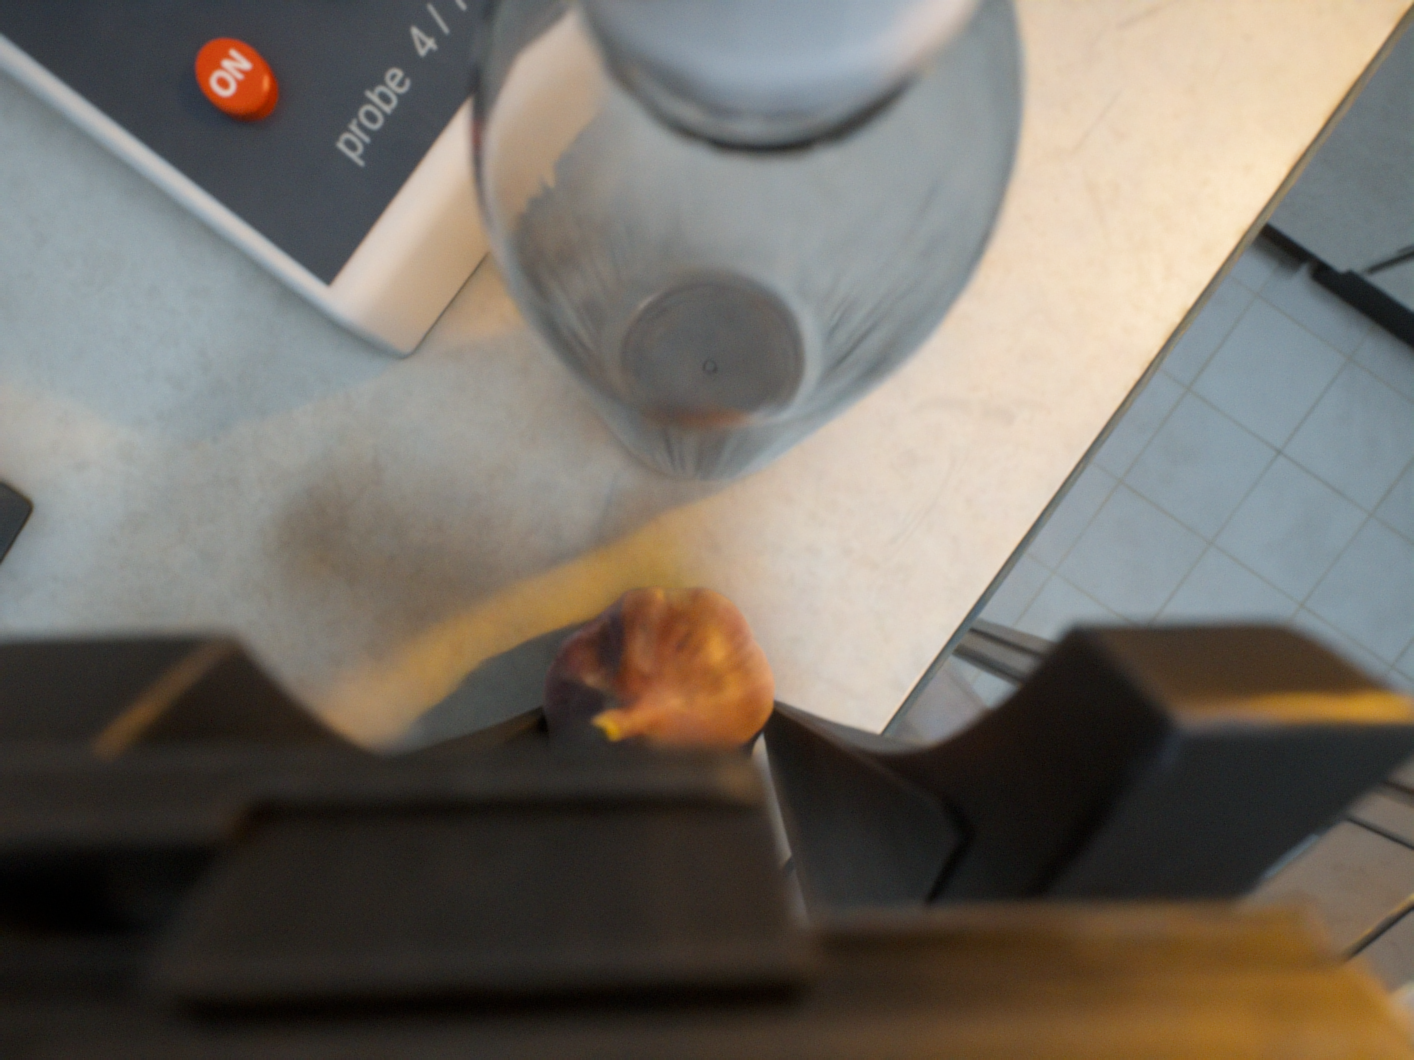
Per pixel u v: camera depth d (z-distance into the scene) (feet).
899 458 0.501
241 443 0.514
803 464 0.503
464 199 0.413
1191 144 0.482
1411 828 0.714
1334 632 3.332
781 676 0.513
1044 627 3.371
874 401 0.499
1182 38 0.479
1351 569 3.312
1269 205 0.485
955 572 0.505
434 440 0.510
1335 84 0.477
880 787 0.252
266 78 0.358
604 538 0.511
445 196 0.398
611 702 0.368
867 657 0.510
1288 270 3.240
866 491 0.503
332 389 0.510
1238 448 3.294
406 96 0.377
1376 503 3.290
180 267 0.508
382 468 0.512
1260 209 0.485
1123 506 3.326
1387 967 0.636
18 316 0.514
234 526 0.518
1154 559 3.336
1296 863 0.775
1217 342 3.269
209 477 0.517
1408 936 0.643
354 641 0.521
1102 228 0.488
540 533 0.512
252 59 0.354
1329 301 3.243
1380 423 3.269
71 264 0.510
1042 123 0.485
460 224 0.427
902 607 0.507
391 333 0.444
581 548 0.512
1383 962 0.641
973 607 0.509
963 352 0.495
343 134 0.376
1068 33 0.481
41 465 0.520
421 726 0.523
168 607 0.523
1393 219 2.633
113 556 0.522
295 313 0.508
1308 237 2.914
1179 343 3.274
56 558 0.524
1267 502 3.305
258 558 0.519
